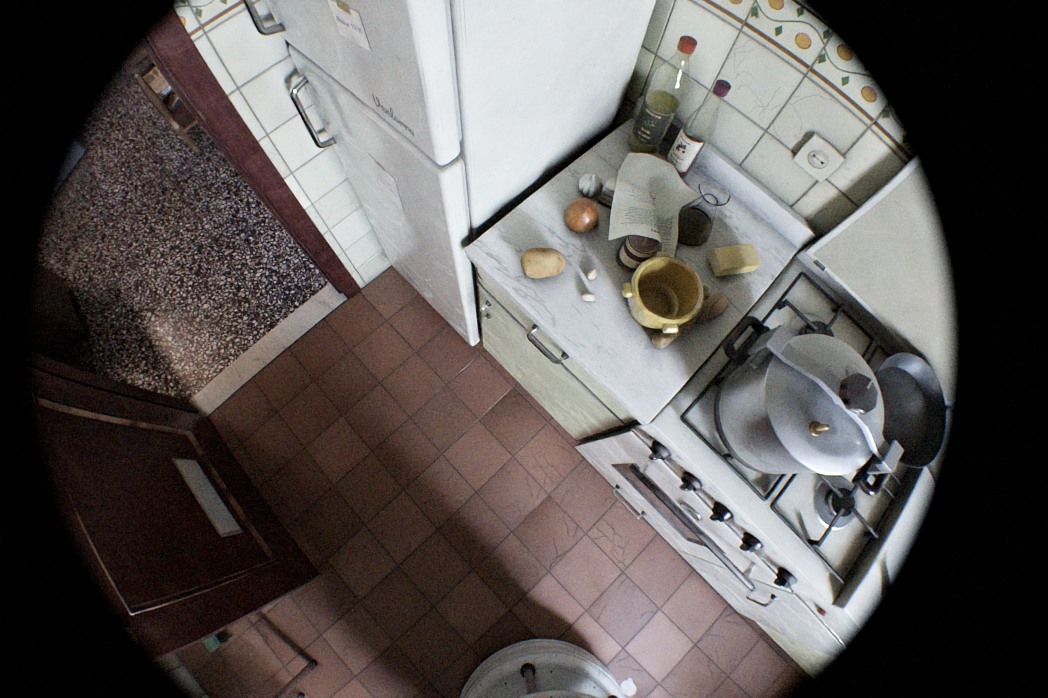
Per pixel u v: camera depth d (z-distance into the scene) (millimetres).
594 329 827
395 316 1782
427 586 1458
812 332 815
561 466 1586
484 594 1448
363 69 615
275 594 1146
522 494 1556
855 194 710
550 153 902
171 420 1365
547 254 820
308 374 1706
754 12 619
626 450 1038
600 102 883
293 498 1554
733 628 1389
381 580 1465
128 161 2107
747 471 757
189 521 1079
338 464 1594
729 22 671
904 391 759
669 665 1357
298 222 1263
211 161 2074
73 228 1976
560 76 702
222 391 1685
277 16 715
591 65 742
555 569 1473
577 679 1187
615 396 800
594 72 769
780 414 576
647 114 849
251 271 1860
